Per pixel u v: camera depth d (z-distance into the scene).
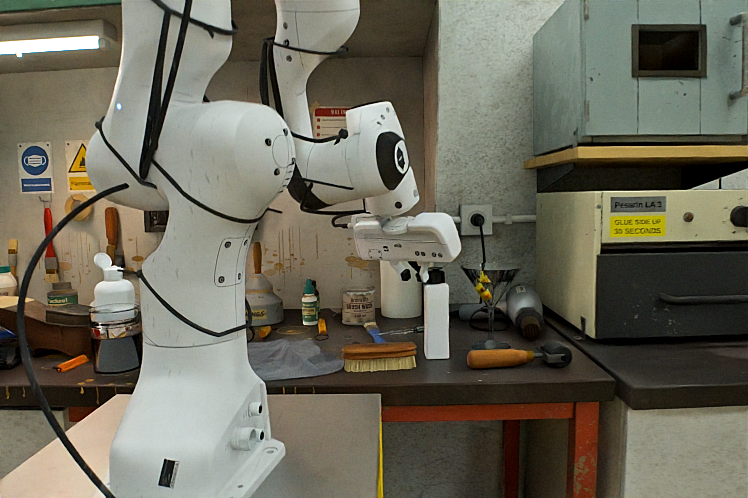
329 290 1.462
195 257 0.536
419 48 1.329
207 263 0.543
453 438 1.570
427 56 1.250
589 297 1.067
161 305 0.544
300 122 0.788
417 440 1.572
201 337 0.550
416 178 1.430
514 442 1.479
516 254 1.517
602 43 1.059
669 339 1.077
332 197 0.812
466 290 1.529
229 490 0.516
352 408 0.743
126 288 1.015
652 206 1.027
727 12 1.048
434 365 0.955
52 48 1.063
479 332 1.179
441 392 0.863
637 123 1.073
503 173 1.497
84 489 0.532
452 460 1.577
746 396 0.815
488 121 1.485
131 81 0.536
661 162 1.245
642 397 0.817
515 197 1.503
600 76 1.065
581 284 1.111
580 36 1.080
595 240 1.036
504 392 0.861
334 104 1.416
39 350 1.061
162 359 0.548
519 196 1.502
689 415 0.860
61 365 0.948
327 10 0.681
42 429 0.923
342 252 1.451
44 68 1.392
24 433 0.924
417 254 0.931
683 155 1.057
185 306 0.542
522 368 0.925
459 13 1.459
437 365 0.955
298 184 0.804
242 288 0.592
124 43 0.536
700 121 1.070
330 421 0.700
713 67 1.059
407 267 1.323
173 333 0.544
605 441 0.951
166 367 0.546
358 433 0.662
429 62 1.198
